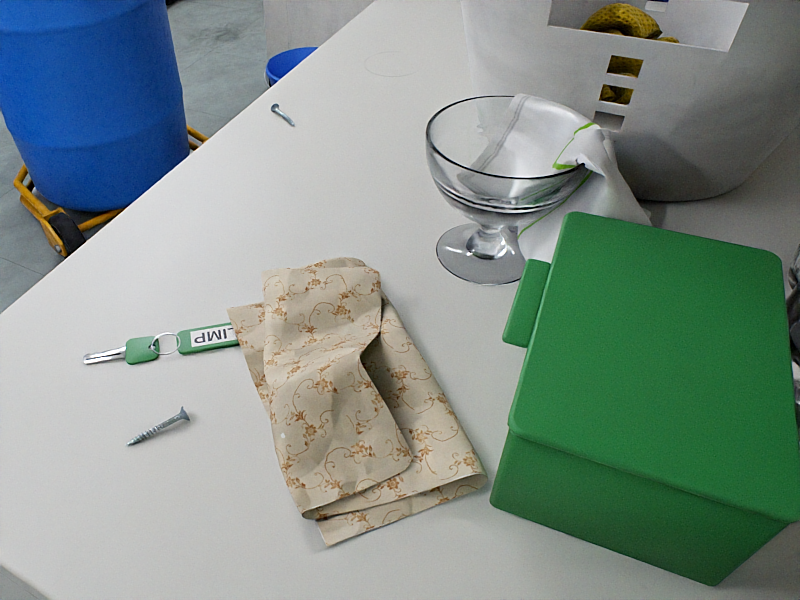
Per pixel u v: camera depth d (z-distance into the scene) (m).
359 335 0.399
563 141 0.419
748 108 0.420
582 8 0.716
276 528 0.332
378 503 0.335
